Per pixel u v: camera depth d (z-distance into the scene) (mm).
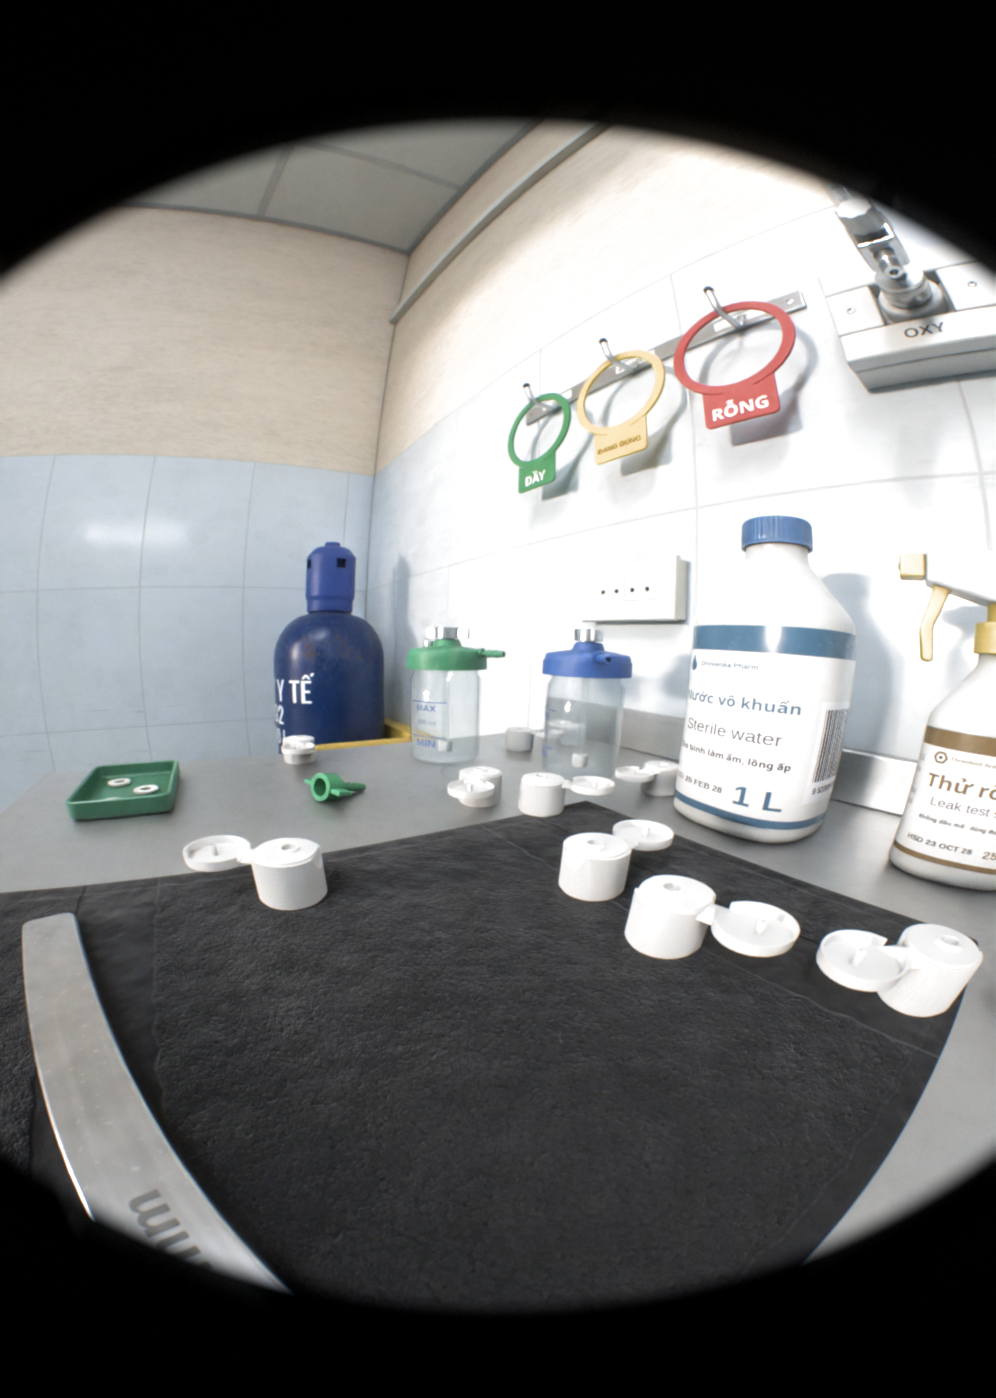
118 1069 62
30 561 700
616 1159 58
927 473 215
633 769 315
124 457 753
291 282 775
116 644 862
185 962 115
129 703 905
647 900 137
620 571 450
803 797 219
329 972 123
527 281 508
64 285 448
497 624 685
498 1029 103
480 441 675
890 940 125
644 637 464
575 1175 54
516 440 597
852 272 154
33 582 717
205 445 851
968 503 199
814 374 254
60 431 640
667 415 386
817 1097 66
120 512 791
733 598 237
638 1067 86
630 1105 74
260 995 107
